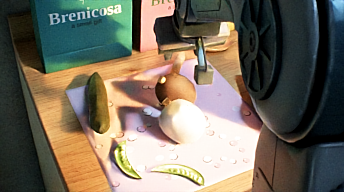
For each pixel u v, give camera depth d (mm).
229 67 868
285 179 213
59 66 813
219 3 357
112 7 785
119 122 723
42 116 722
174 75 734
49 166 813
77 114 731
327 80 157
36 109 743
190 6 507
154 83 810
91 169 641
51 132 694
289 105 174
